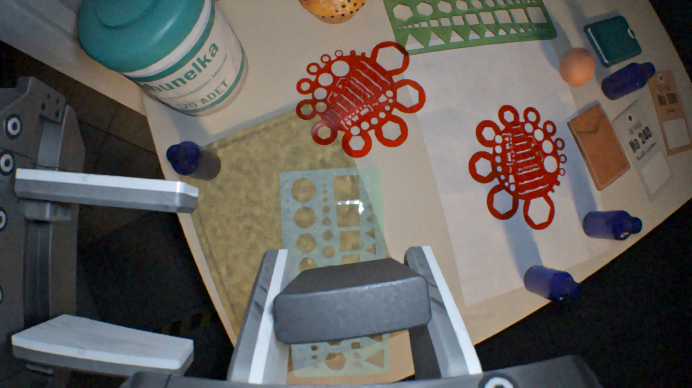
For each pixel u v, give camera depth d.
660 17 0.454
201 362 1.137
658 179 0.346
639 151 0.349
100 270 1.164
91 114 1.209
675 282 1.128
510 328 1.133
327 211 0.346
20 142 0.081
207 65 0.268
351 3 0.313
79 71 0.337
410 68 0.359
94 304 1.145
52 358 0.077
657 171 0.347
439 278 0.100
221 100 0.333
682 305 1.119
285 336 0.077
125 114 1.205
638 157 0.348
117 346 0.090
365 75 0.359
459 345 0.075
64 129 0.106
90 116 1.208
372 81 0.359
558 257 0.343
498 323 0.340
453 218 0.348
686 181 0.347
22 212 0.085
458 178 0.351
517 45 0.360
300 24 0.365
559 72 0.358
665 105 0.353
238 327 0.339
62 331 0.089
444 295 0.092
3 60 1.156
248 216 0.346
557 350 1.122
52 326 0.091
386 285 0.078
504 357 1.125
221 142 0.352
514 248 0.345
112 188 0.088
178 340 0.106
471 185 0.350
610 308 1.129
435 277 0.100
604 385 1.104
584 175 0.349
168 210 0.094
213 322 1.148
